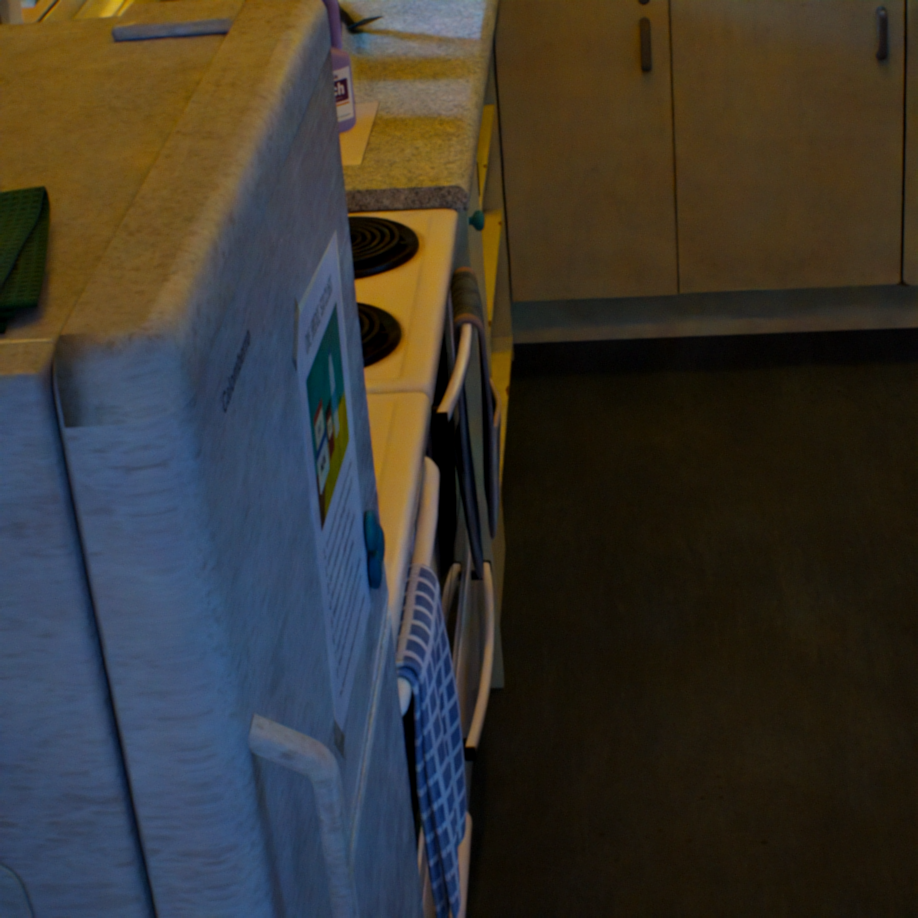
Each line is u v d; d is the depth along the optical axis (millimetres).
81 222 1085
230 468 1029
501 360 4385
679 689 3354
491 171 4308
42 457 935
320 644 1298
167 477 942
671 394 4318
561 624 3555
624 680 3389
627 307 4541
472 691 3118
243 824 1047
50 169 1167
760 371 4386
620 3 4161
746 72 4219
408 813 1741
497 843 3031
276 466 1164
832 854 2948
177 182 1094
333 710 1341
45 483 941
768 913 2844
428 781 2082
